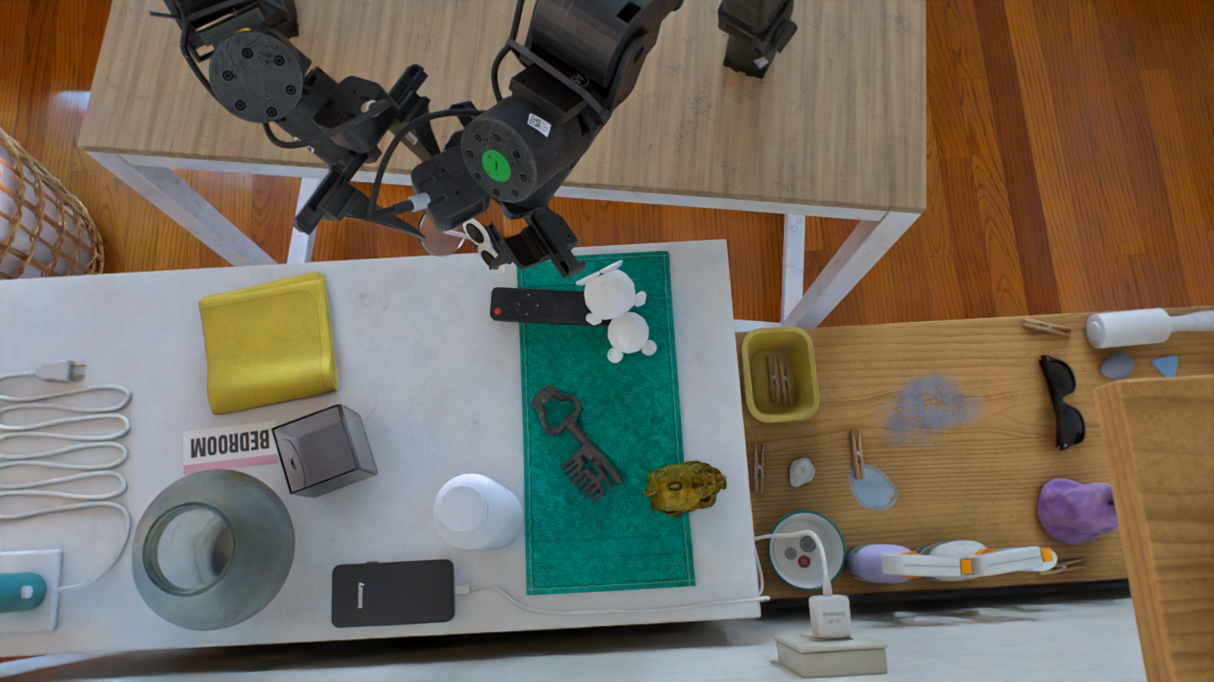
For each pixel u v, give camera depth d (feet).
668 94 3.555
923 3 3.635
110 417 3.368
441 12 3.658
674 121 3.527
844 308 6.152
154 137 3.545
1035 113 6.478
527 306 3.383
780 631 3.604
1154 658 1.153
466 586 3.181
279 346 3.401
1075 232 6.258
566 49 1.873
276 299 3.445
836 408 4.339
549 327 3.423
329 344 3.400
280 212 6.383
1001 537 4.183
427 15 3.656
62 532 3.283
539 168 1.878
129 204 6.417
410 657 3.390
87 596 3.228
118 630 3.198
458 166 2.081
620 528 3.241
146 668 3.478
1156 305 6.124
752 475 4.269
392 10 3.664
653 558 3.217
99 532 3.281
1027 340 4.404
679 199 3.562
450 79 3.585
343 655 3.597
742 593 3.196
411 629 3.184
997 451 4.278
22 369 3.432
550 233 2.290
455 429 3.352
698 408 3.357
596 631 4.071
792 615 4.344
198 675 3.153
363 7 3.670
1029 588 4.920
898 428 4.311
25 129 6.572
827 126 3.512
